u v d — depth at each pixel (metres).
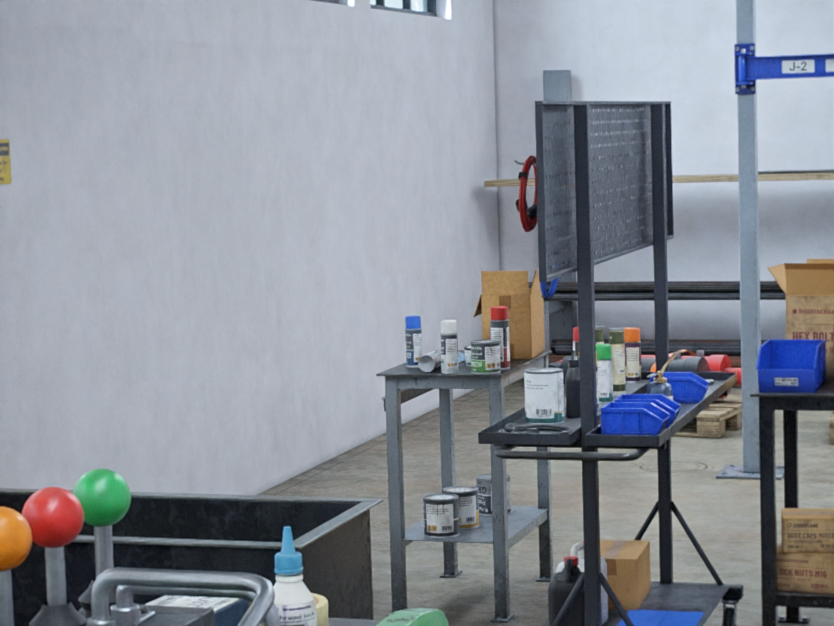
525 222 6.018
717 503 10.092
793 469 7.641
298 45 11.303
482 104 14.836
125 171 9.234
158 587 1.134
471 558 8.999
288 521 3.872
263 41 10.813
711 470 11.028
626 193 7.066
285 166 11.115
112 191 9.109
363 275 12.340
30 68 8.392
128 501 1.191
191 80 9.928
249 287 10.627
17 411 8.287
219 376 10.253
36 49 8.440
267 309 10.865
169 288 9.684
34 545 3.600
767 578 7.088
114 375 9.127
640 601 7.166
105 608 1.115
